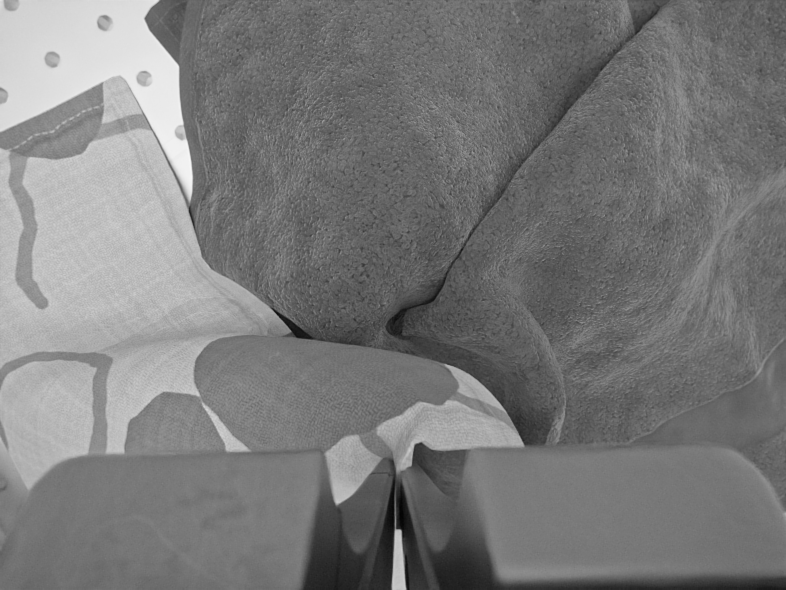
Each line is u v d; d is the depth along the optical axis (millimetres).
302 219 224
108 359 229
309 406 169
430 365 180
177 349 212
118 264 273
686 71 251
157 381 204
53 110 263
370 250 211
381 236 211
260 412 180
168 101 268
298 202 226
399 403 153
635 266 238
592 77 251
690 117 250
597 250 236
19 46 261
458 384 173
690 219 240
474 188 224
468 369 253
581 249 236
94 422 217
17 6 269
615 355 271
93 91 264
